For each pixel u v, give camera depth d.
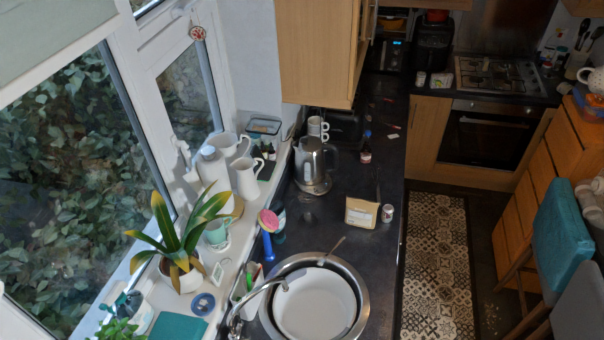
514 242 2.278
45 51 0.646
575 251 1.515
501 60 2.849
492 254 2.675
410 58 2.759
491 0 2.646
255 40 1.519
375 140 2.205
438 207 3.006
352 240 1.689
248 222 1.493
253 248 1.583
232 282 1.311
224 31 1.524
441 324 2.316
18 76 0.606
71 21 0.689
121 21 0.804
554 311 1.706
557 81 2.620
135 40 1.038
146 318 1.164
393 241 1.678
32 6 0.612
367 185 1.938
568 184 1.737
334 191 1.914
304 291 1.688
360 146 2.161
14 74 0.599
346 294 1.584
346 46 1.462
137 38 1.045
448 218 2.921
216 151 1.348
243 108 1.777
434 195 3.102
